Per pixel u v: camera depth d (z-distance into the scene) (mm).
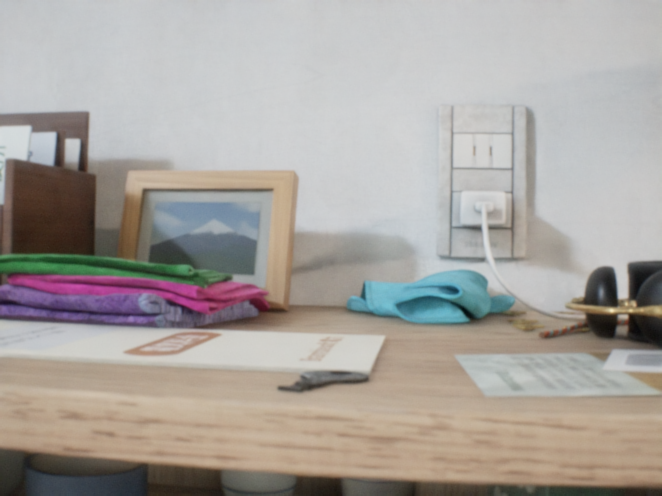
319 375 304
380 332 476
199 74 714
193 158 713
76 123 670
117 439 264
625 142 660
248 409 258
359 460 252
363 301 599
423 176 684
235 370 322
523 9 674
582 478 242
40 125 675
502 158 666
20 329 421
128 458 264
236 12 710
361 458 252
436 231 682
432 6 685
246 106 707
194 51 715
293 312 605
